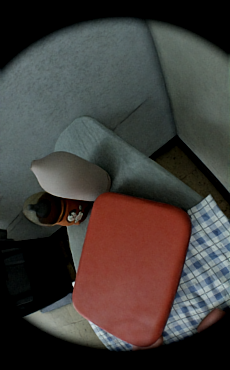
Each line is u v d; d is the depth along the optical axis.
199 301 0.241
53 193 0.255
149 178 0.328
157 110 0.793
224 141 0.558
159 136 1.023
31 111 0.467
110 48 0.427
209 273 0.245
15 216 0.899
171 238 0.211
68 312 1.356
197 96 0.507
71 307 1.352
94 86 0.513
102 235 0.261
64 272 1.411
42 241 0.580
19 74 0.358
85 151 0.425
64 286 1.373
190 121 0.726
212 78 0.368
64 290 1.332
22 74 0.363
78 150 0.438
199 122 0.645
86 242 0.273
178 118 0.847
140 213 0.239
